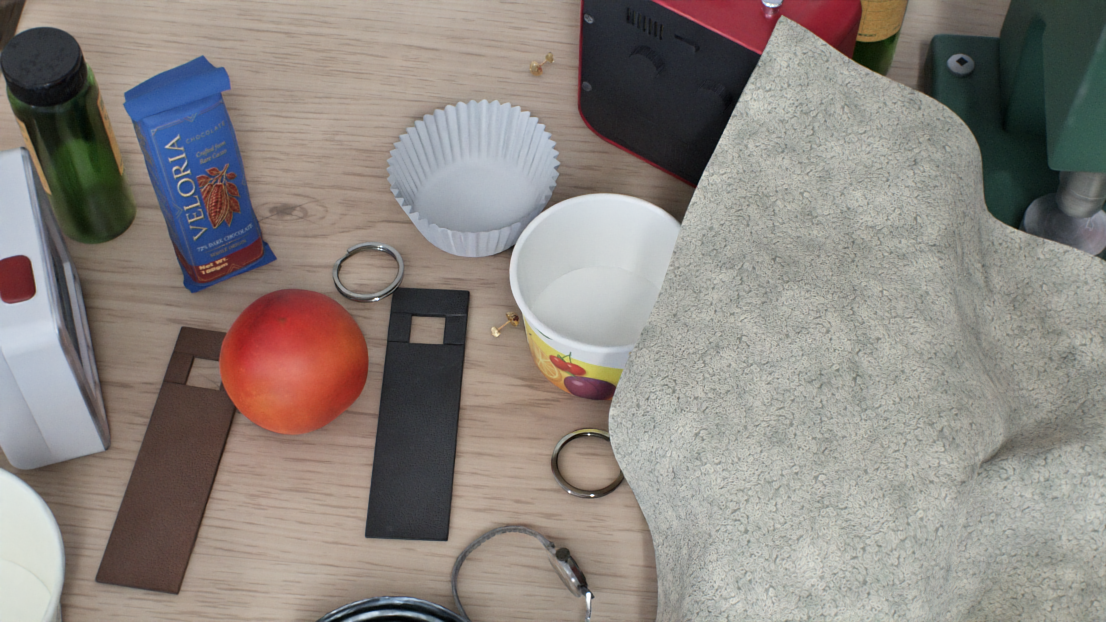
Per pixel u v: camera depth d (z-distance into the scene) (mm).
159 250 758
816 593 573
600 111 775
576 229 724
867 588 574
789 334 617
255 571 679
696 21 692
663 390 611
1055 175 750
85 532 688
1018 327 694
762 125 676
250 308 689
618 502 694
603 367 691
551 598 673
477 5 831
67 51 685
